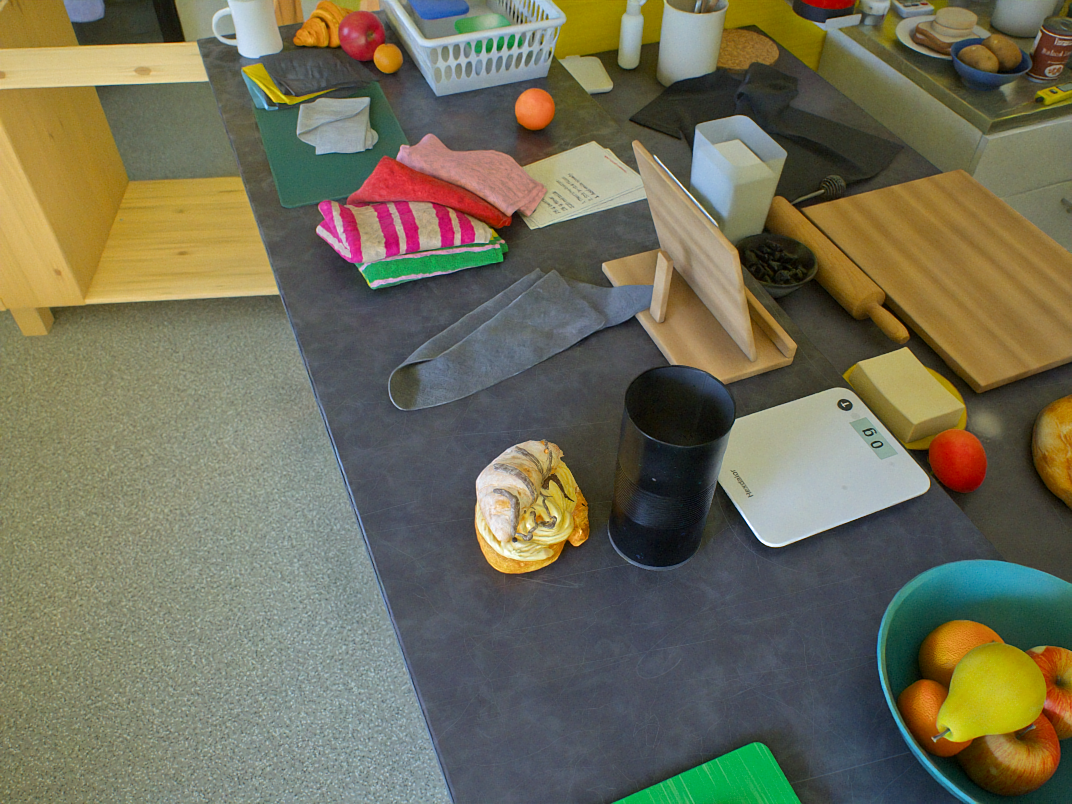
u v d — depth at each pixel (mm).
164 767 1757
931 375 1186
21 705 1837
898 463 992
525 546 887
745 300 1009
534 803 757
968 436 1083
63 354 2536
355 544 2117
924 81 1860
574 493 943
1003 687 683
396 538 937
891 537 947
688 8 1774
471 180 1277
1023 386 1242
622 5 1850
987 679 689
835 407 1048
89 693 1857
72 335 2589
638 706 817
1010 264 1379
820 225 1439
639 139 1664
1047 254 1397
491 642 858
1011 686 682
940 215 1463
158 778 1742
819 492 963
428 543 934
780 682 834
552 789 766
